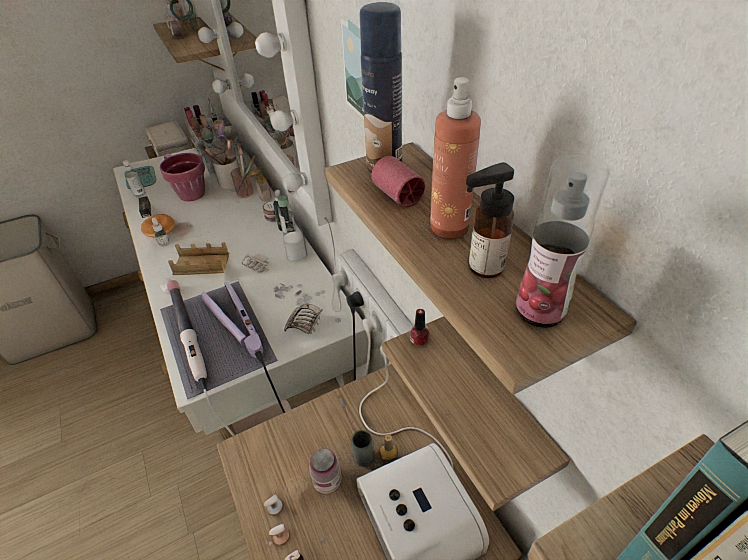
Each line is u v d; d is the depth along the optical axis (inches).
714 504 10.47
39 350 87.15
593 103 17.35
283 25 38.33
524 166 21.66
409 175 23.76
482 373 30.62
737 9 12.64
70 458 73.63
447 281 20.81
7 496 69.96
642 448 21.29
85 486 70.45
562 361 17.78
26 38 70.84
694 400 17.97
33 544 65.21
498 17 20.01
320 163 46.21
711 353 16.66
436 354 31.81
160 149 78.50
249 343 47.59
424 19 24.56
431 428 41.88
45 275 79.64
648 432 20.62
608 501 16.38
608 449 23.39
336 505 37.53
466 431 27.81
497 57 20.84
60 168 82.68
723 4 12.87
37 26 70.61
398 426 42.12
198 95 85.80
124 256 97.33
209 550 63.64
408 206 24.69
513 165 22.30
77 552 64.23
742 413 16.45
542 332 18.61
